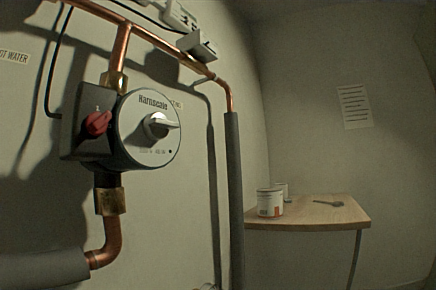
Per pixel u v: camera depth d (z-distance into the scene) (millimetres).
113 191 224
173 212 447
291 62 1172
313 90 1086
